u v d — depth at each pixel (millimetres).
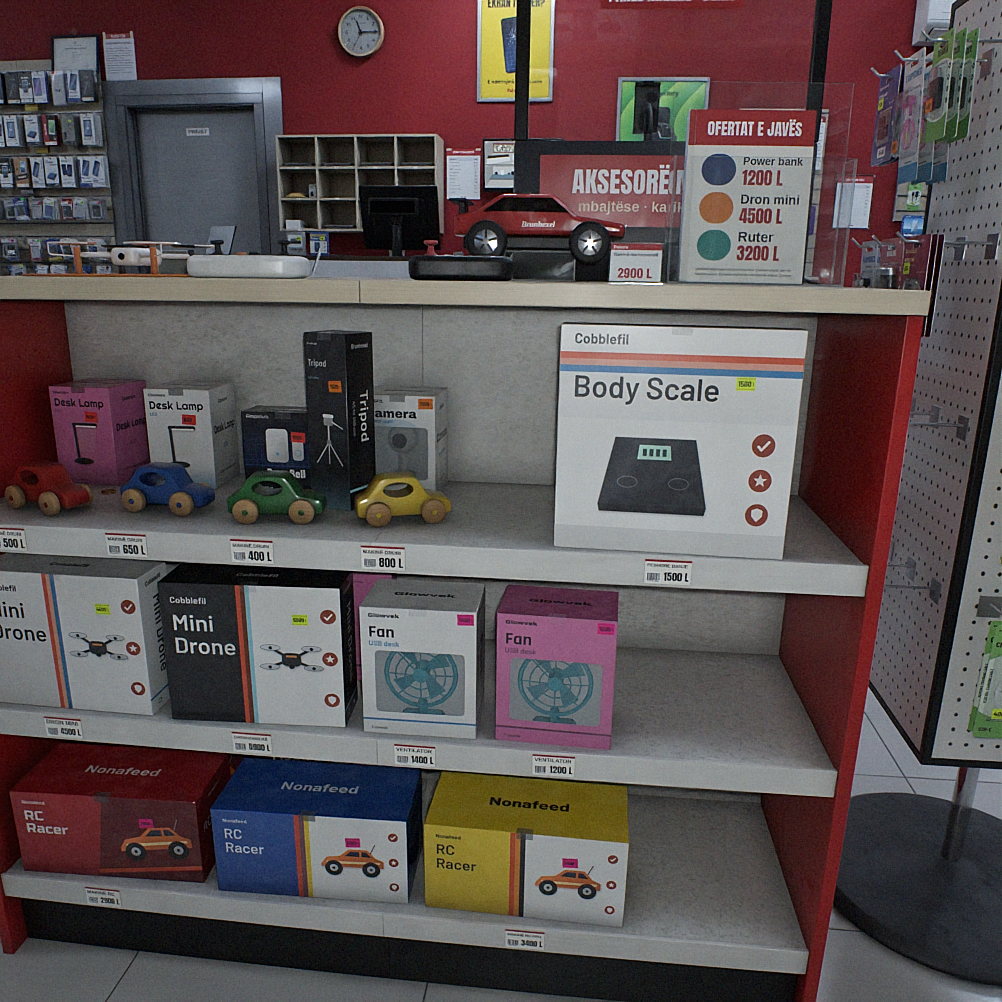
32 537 1034
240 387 1298
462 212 1086
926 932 1263
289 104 5132
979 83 1098
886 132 1182
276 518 1091
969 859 1394
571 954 1157
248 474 1220
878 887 1357
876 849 1446
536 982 1177
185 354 1293
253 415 1194
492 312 1225
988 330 1054
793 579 944
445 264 925
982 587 1120
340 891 1165
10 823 1213
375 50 4965
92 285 920
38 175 5315
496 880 1130
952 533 1136
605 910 1121
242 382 1295
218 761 1255
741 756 1041
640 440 945
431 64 4983
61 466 1113
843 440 1042
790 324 1185
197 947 1227
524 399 1256
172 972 1206
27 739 1246
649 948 1105
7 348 1168
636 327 911
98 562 1119
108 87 5210
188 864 1187
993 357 1037
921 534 1240
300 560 1003
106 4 5080
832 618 1056
